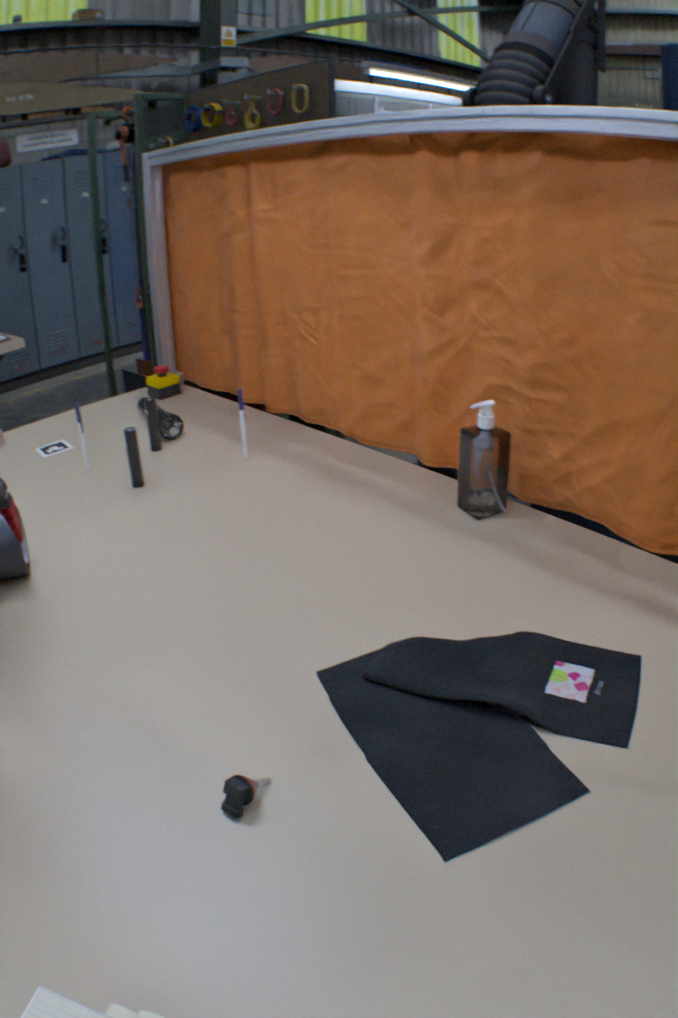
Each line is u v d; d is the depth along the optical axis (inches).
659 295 35.64
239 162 57.92
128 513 47.74
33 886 20.75
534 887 21.35
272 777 26.64
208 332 70.40
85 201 196.86
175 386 71.63
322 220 53.23
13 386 202.06
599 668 31.87
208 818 24.59
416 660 31.93
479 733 28.52
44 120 188.50
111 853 22.66
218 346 70.49
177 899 21.06
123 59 199.01
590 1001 16.83
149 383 71.33
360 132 43.98
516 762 26.87
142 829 23.87
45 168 181.78
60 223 193.33
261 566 41.24
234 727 29.23
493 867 22.33
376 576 40.06
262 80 111.95
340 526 45.47
